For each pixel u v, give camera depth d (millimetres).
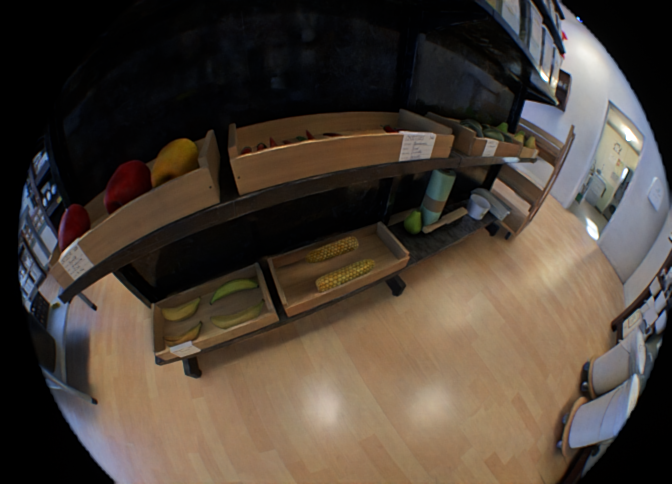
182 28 99
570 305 770
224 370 575
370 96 397
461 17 158
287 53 249
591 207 2531
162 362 351
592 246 1285
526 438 336
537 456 230
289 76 290
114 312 583
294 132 343
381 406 545
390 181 611
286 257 584
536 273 953
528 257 1046
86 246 106
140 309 649
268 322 471
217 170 242
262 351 649
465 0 97
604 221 2250
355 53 298
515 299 829
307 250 608
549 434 288
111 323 535
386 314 784
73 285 96
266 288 510
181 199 180
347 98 380
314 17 202
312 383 591
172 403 423
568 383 439
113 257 147
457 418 489
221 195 225
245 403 508
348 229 718
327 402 550
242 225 489
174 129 243
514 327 723
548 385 481
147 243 177
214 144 251
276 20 182
